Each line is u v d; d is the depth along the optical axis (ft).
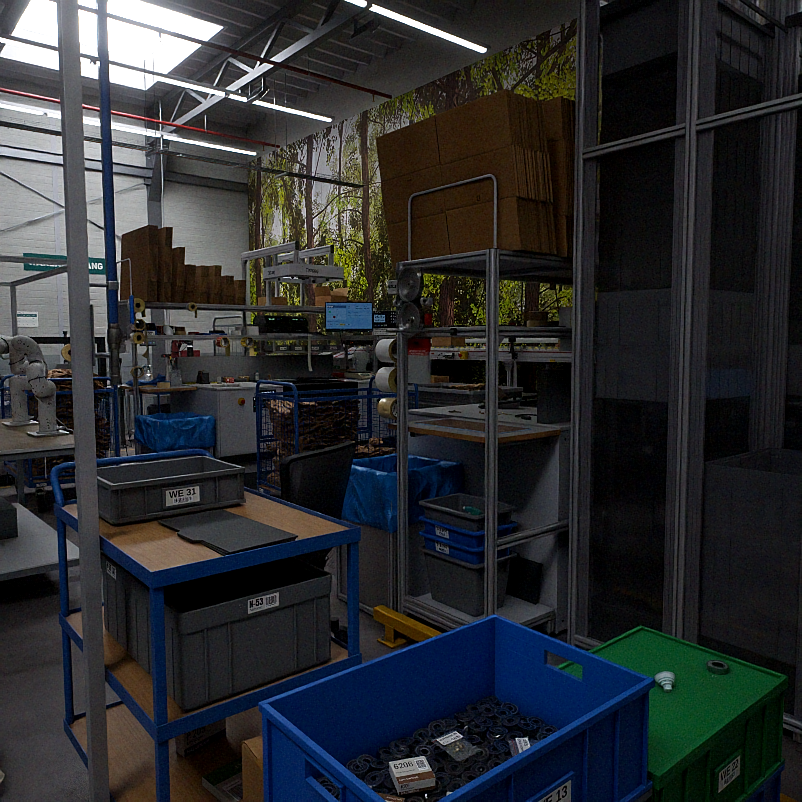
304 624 5.812
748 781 5.175
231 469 6.854
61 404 18.977
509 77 23.328
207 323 37.001
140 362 34.835
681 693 5.276
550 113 9.753
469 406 13.829
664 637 6.266
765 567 8.207
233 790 5.930
